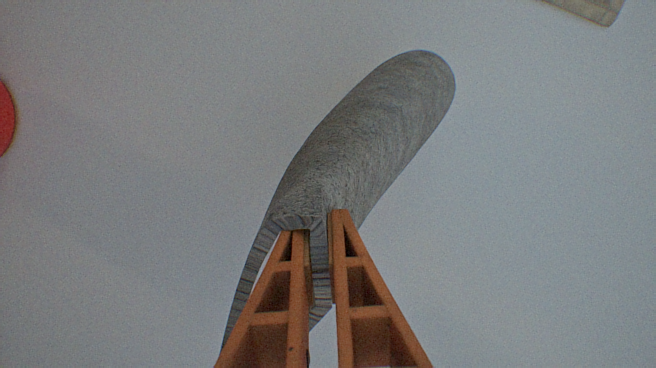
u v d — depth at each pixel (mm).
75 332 389
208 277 372
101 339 387
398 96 217
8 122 361
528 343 353
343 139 165
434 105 257
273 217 124
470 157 342
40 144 374
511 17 329
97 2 357
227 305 373
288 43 346
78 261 382
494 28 331
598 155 333
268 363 108
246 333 101
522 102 334
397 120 202
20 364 397
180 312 378
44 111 371
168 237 372
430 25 335
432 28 335
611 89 328
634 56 324
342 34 342
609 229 338
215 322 376
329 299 128
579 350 349
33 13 363
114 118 366
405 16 336
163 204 369
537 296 348
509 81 334
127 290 380
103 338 387
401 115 208
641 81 325
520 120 336
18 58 368
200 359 380
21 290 390
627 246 338
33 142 375
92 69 363
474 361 358
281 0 343
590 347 348
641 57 323
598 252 340
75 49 363
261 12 346
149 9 354
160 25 354
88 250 380
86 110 367
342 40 342
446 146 343
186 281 374
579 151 334
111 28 358
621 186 334
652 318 342
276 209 127
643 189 333
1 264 389
